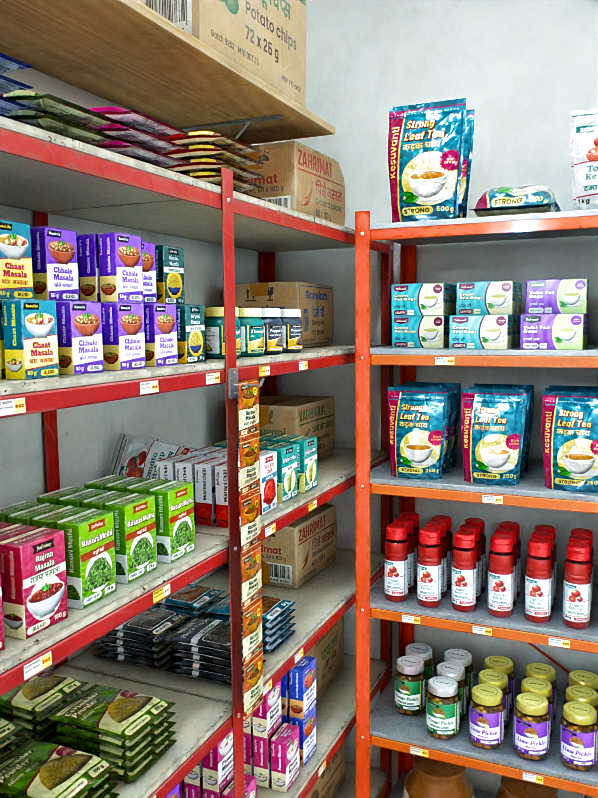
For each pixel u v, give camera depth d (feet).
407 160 5.416
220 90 4.835
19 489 4.418
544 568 5.284
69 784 3.212
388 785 7.122
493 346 5.264
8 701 3.822
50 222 4.575
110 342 3.287
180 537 3.767
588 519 6.286
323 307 6.349
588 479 5.105
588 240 6.064
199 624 4.751
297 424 5.928
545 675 5.907
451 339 5.380
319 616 5.513
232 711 4.202
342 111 6.799
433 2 6.371
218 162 4.140
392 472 5.725
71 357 3.018
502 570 5.398
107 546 3.252
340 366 7.063
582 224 4.874
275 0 5.010
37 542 2.854
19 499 4.421
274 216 4.481
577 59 5.960
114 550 3.302
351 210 6.861
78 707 3.738
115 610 3.209
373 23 6.600
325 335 6.419
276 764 5.117
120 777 3.541
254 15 4.763
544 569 5.285
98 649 4.991
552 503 5.131
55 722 3.759
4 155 2.962
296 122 5.627
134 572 3.454
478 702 5.598
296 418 5.917
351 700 6.355
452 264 6.533
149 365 3.542
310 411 6.162
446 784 5.993
